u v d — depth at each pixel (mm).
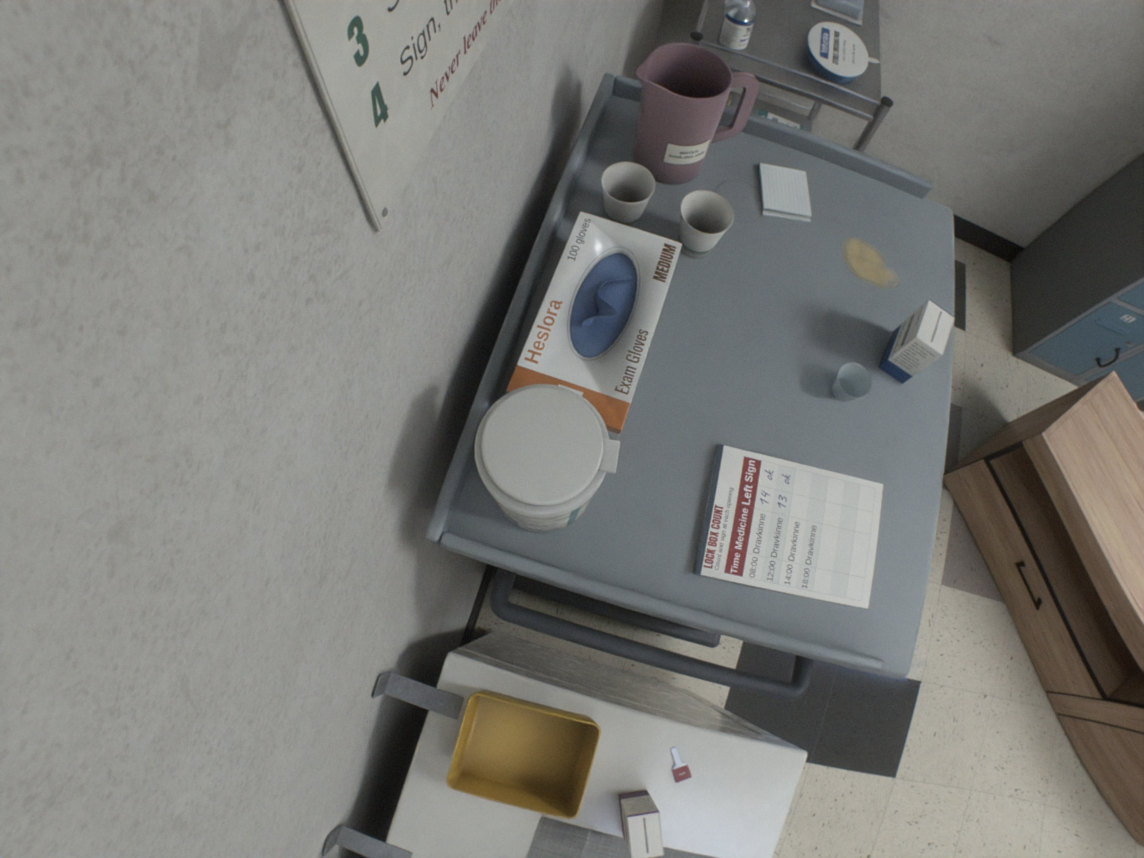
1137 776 1298
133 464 221
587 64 847
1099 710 1333
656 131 693
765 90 1766
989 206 1798
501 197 647
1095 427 1267
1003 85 1364
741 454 672
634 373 632
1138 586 1150
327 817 664
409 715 1061
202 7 170
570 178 745
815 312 732
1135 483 1225
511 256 786
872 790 1478
